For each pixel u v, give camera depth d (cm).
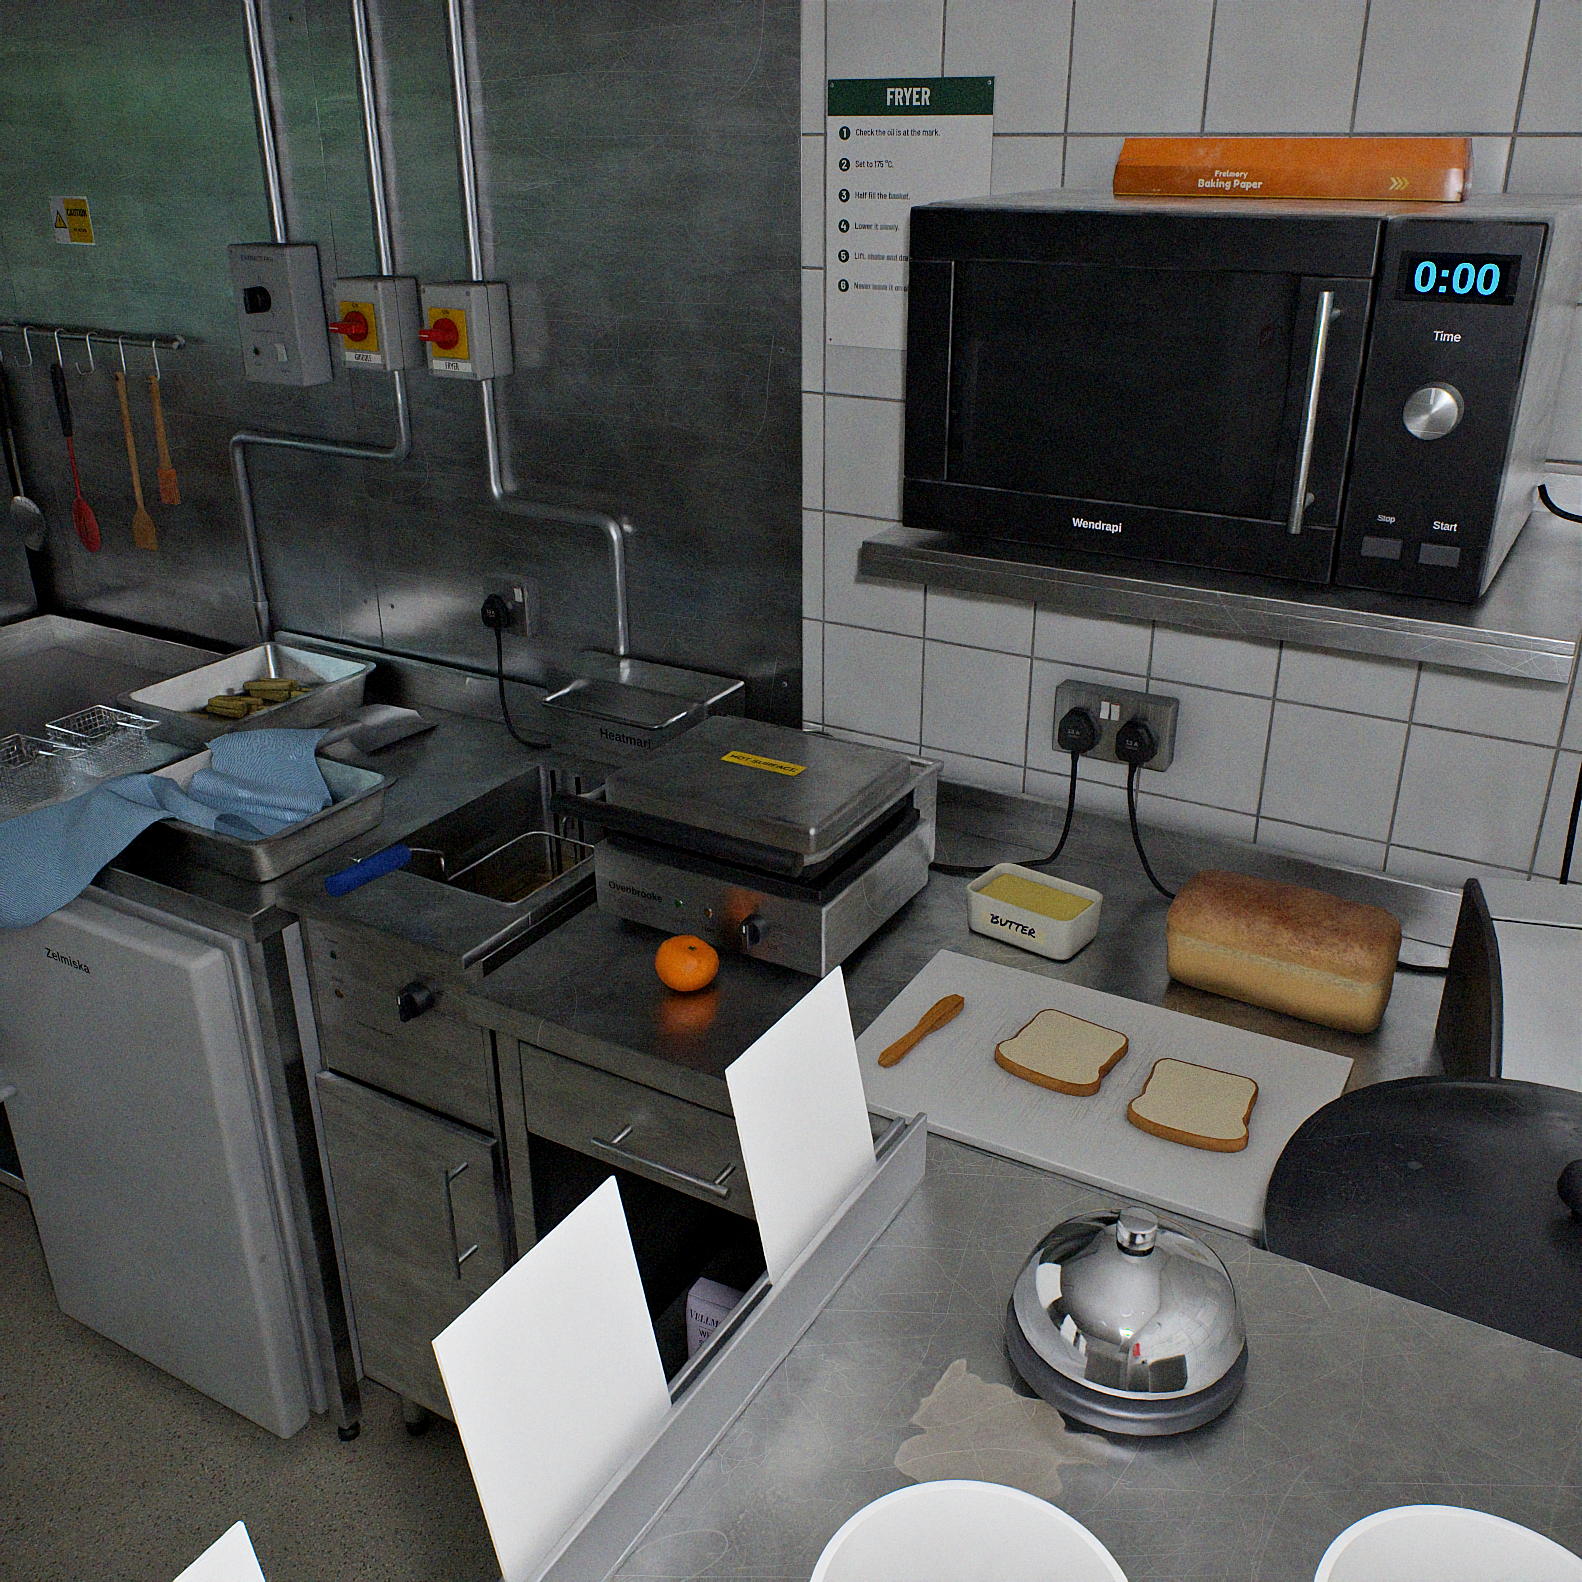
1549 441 150.0
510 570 227.2
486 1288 190.6
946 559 139.6
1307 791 175.9
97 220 245.8
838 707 205.7
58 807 202.6
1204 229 119.0
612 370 204.5
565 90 192.6
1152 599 130.8
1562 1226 80.0
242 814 202.5
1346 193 131.2
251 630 263.4
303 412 237.6
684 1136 155.0
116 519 271.6
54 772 215.7
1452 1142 87.5
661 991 163.9
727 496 202.3
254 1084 196.6
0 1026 213.6
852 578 197.1
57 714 256.8
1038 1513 43.1
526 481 219.3
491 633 234.0
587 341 204.9
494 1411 42.1
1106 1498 48.8
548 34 190.9
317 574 249.5
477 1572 200.5
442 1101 183.7
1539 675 116.9
